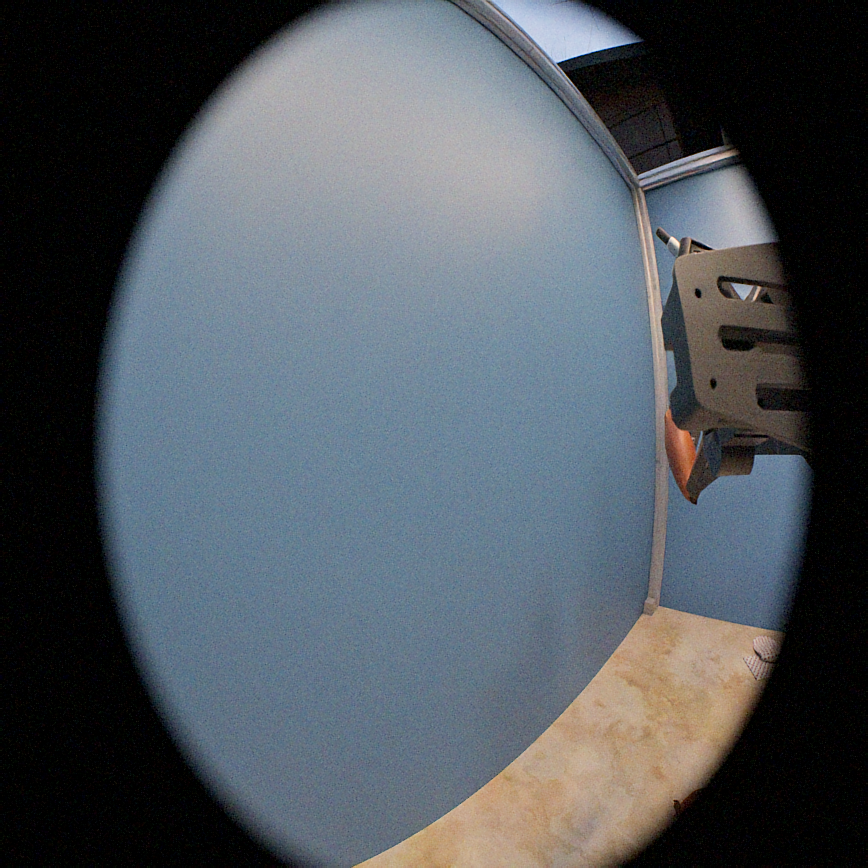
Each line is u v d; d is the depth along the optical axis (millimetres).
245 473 177
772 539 429
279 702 183
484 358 306
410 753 254
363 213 224
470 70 295
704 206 510
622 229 569
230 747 153
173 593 141
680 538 630
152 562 132
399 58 233
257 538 182
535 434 355
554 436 379
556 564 389
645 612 649
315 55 179
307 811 184
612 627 530
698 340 74
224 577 166
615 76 711
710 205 496
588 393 435
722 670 385
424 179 259
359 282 226
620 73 685
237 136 152
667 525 661
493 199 315
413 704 257
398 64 233
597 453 454
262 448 185
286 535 195
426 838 249
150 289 128
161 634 131
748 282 69
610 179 552
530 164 362
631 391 552
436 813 272
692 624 551
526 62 372
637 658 510
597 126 481
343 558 221
